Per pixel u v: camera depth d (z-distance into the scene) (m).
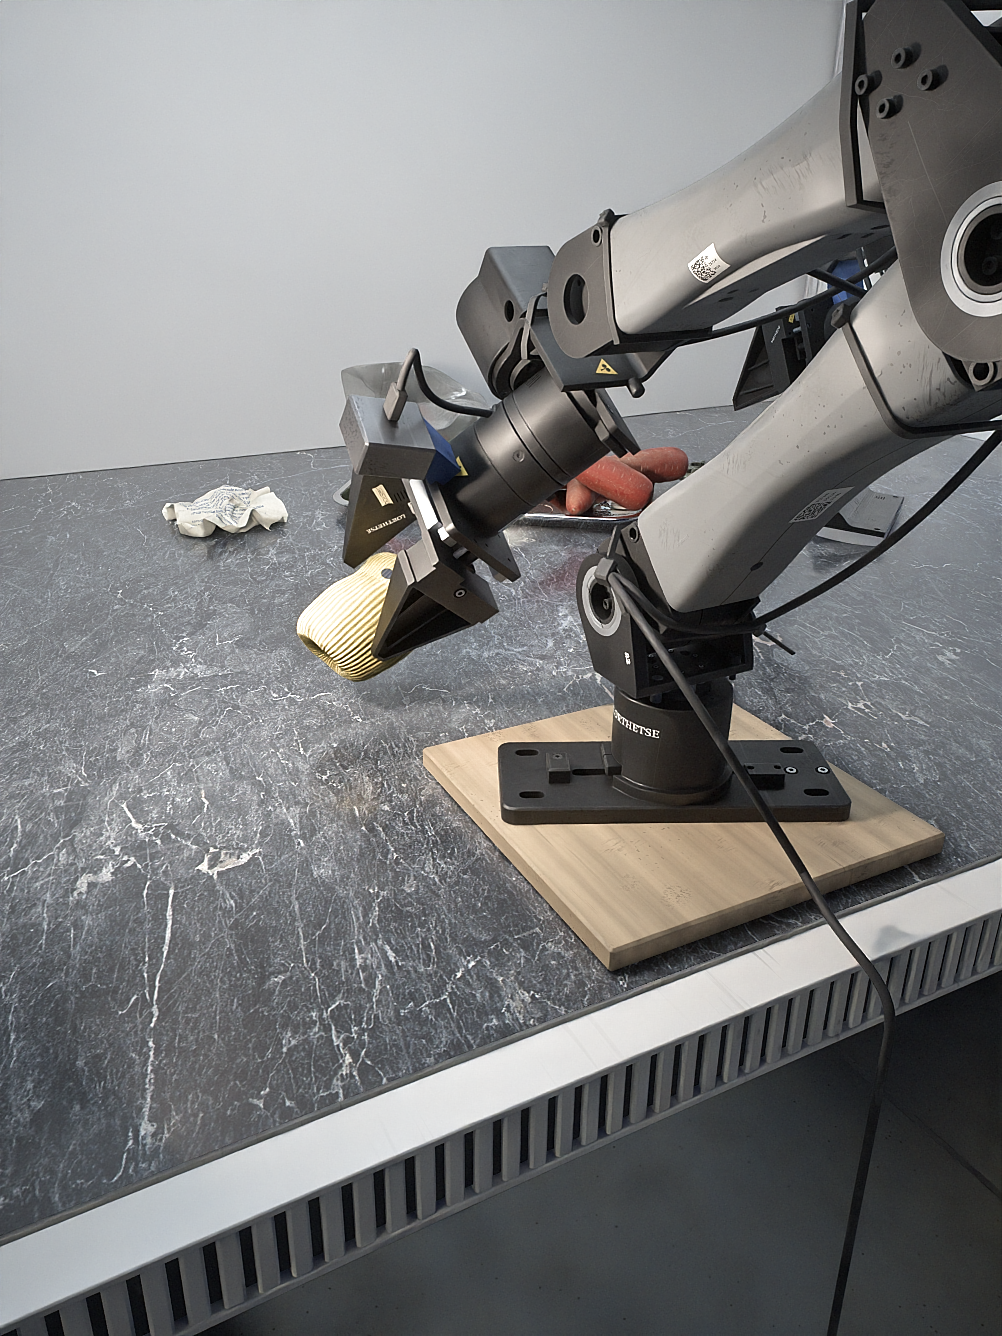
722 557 0.480
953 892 0.542
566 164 1.433
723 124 1.520
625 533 0.542
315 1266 0.398
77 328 1.233
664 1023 0.455
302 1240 0.388
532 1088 0.422
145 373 1.285
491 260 0.617
